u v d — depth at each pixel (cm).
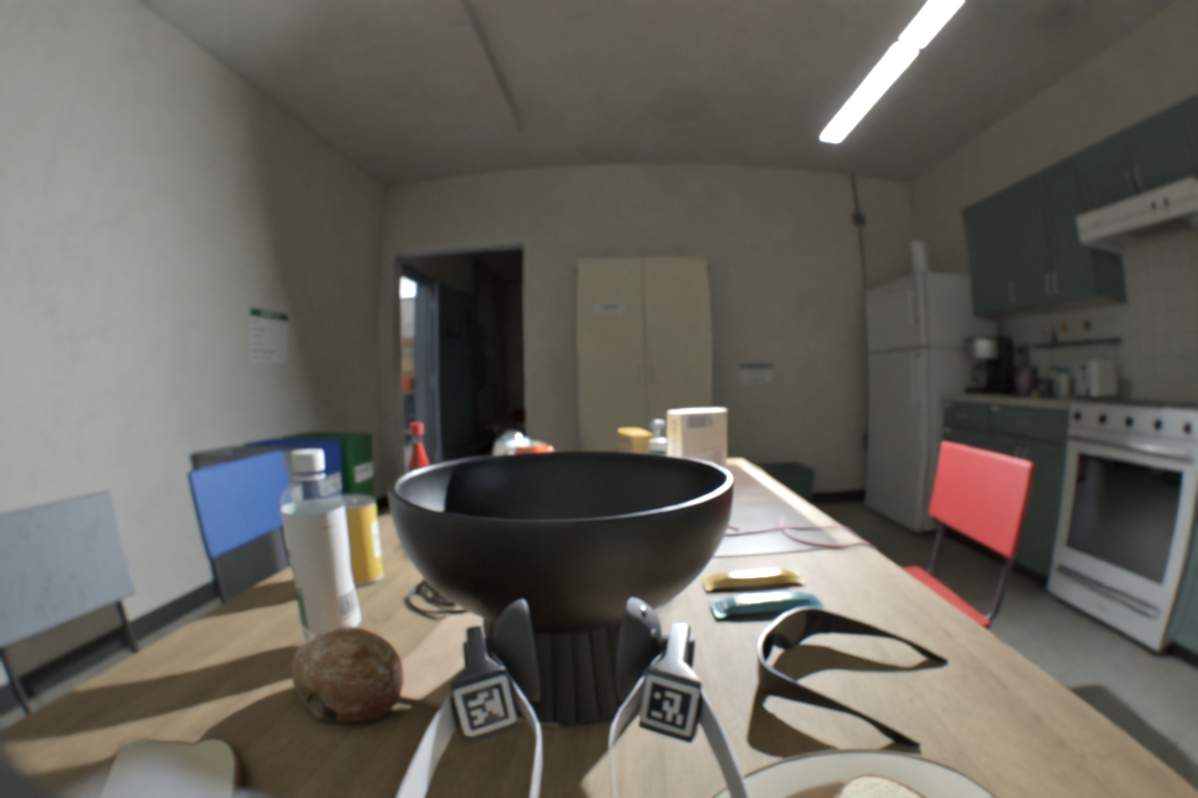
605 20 186.6
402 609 52.0
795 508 92.8
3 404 71.2
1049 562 149.8
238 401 211.5
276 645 39.4
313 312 282.7
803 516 86.7
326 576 39.1
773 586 57.5
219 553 92.1
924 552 235.0
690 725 12.7
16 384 77.5
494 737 30.7
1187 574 67.6
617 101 266.1
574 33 196.6
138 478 139.9
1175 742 34.7
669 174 359.8
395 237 372.7
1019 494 80.3
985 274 231.4
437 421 498.9
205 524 89.5
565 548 26.4
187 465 171.6
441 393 503.5
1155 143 81.4
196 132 155.5
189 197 161.7
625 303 324.6
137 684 25.2
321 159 271.8
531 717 12.5
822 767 23.1
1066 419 147.3
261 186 215.5
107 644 104.0
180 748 19.4
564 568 26.6
